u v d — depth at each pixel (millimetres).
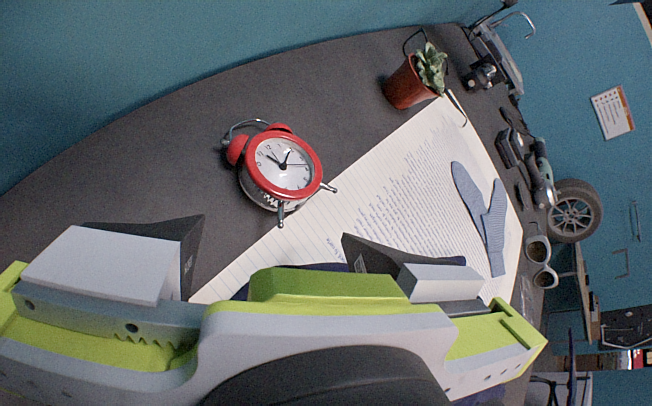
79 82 106
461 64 628
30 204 106
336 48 308
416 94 309
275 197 176
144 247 67
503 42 1830
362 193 263
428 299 96
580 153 1925
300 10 212
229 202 186
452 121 450
